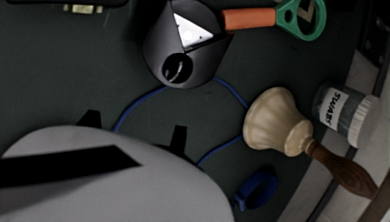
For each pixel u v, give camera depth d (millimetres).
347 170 168
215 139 255
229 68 228
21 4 117
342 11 273
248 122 254
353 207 453
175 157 54
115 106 194
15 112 155
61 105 172
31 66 150
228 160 278
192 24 177
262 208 366
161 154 52
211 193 51
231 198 313
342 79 329
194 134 241
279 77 262
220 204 50
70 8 148
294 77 274
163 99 211
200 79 186
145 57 161
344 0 228
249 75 242
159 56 165
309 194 446
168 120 221
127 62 184
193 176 51
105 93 186
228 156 275
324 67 295
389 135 405
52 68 159
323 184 463
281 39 242
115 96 191
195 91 222
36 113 164
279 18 216
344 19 281
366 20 303
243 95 248
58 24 149
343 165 174
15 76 145
